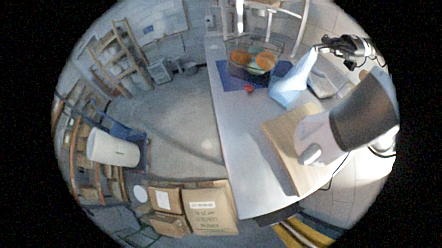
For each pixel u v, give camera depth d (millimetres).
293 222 268
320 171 124
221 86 256
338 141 74
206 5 546
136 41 766
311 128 134
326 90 215
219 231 345
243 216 110
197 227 359
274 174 148
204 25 957
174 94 1490
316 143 110
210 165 965
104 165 556
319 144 105
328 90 215
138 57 1112
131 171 766
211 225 373
